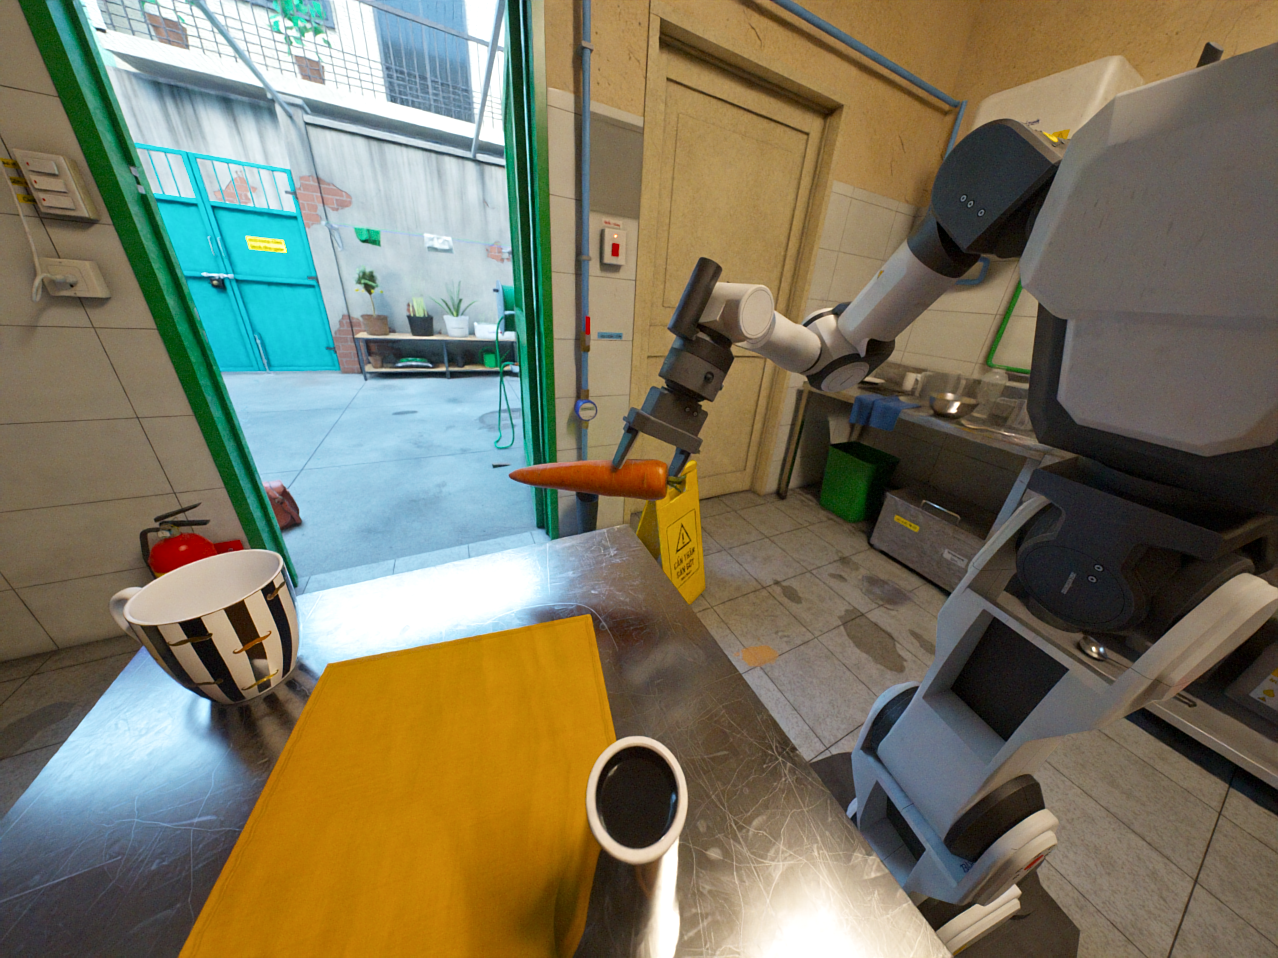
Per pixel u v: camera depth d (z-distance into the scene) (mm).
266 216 3897
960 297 2083
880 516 2021
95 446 1074
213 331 4037
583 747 354
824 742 1134
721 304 474
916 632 1560
